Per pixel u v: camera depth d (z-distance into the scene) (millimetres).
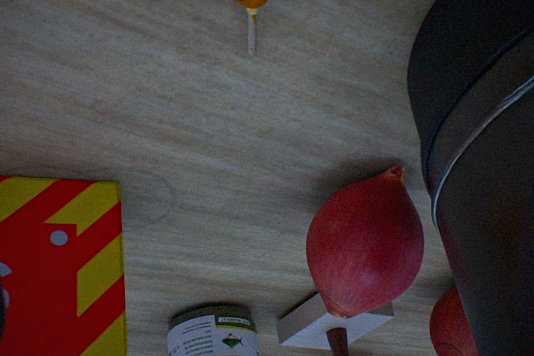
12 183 391
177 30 323
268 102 375
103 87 347
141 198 434
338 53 352
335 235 417
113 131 376
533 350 99
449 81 309
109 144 385
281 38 337
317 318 577
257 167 425
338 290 423
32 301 360
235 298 579
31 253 374
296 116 389
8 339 347
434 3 330
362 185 432
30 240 377
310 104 382
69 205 395
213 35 329
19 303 358
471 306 301
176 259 507
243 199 453
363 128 408
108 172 407
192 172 419
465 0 309
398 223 417
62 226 387
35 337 352
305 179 444
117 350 361
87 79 341
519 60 275
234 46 337
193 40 330
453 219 307
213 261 518
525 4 279
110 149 389
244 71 353
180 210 453
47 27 311
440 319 587
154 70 343
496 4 293
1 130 363
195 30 325
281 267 544
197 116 376
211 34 328
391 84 379
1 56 321
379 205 418
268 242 507
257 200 457
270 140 404
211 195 443
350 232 413
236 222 476
